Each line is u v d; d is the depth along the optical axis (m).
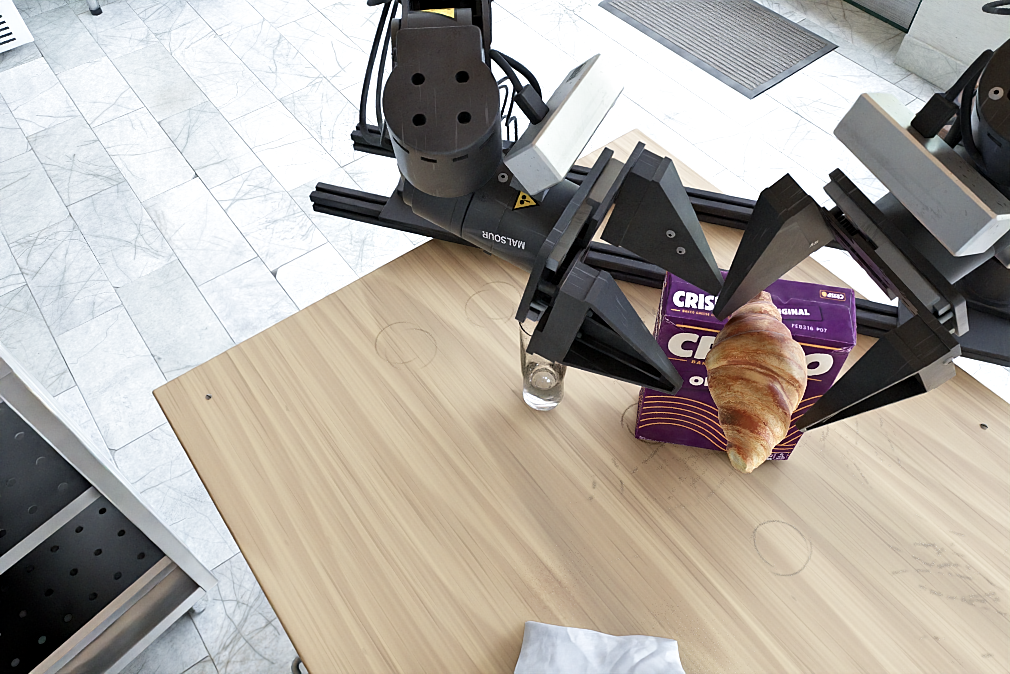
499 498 0.784
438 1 0.539
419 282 0.958
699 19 2.684
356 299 0.944
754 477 0.791
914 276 0.397
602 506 0.776
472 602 0.722
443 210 0.464
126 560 1.424
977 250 0.350
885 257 0.406
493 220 0.454
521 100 0.390
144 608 1.419
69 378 1.850
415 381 0.871
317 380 0.874
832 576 0.729
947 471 0.791
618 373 0.464
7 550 1.127
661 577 0.732
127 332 1.929
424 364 0.884
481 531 0.763
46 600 1.383
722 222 0.997
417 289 0.951
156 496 1.661
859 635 0.697
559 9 2.757
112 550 1.436
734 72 2.501
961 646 0.689
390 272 0.969
